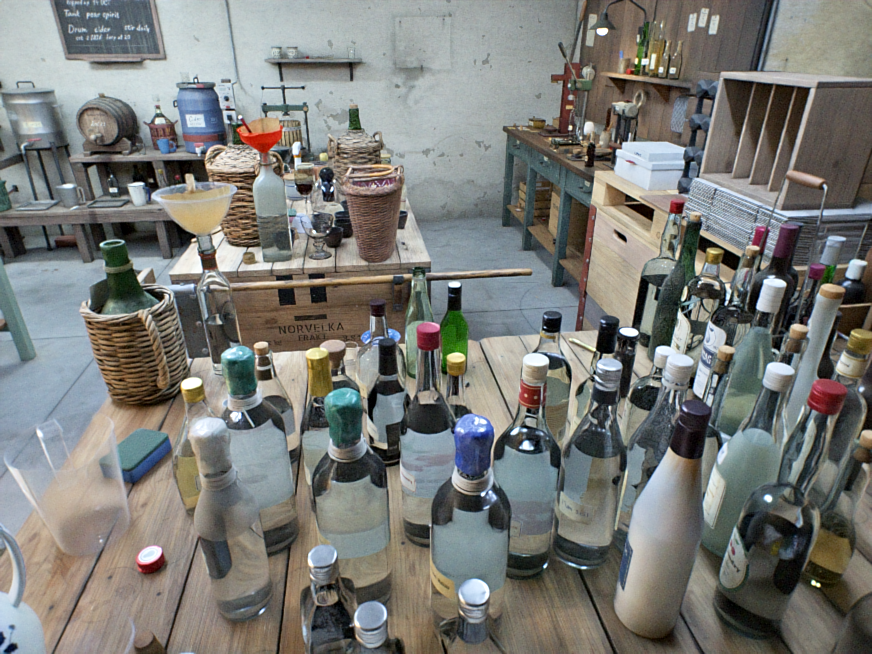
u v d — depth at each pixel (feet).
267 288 5.592
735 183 5.285
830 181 4.551
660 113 11.091
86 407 8.390
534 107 16.057
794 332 2.414
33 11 13.403
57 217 13.168
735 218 5.078
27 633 1.767
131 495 2.879
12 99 12.886
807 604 2.329
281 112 15.173
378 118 15.590
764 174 5.209
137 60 13.893
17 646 1.715
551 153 11.777
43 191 15.221
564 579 2.435
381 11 14.436
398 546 2.592
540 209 15.614
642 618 2.156
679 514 1.927
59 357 9.703
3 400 8.549
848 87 4.221
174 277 5.609
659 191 6.994
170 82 14.484
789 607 2.317
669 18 10.577
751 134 5.301
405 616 2.278
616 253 7.556
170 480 2.977
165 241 13.825
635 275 7.077
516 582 2.421
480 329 10.664
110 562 2.510
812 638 2.197
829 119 4.314
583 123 12.722
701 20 9.626
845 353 2.511
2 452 7.475
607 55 13.192
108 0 13.473
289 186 8.022
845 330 4.360
